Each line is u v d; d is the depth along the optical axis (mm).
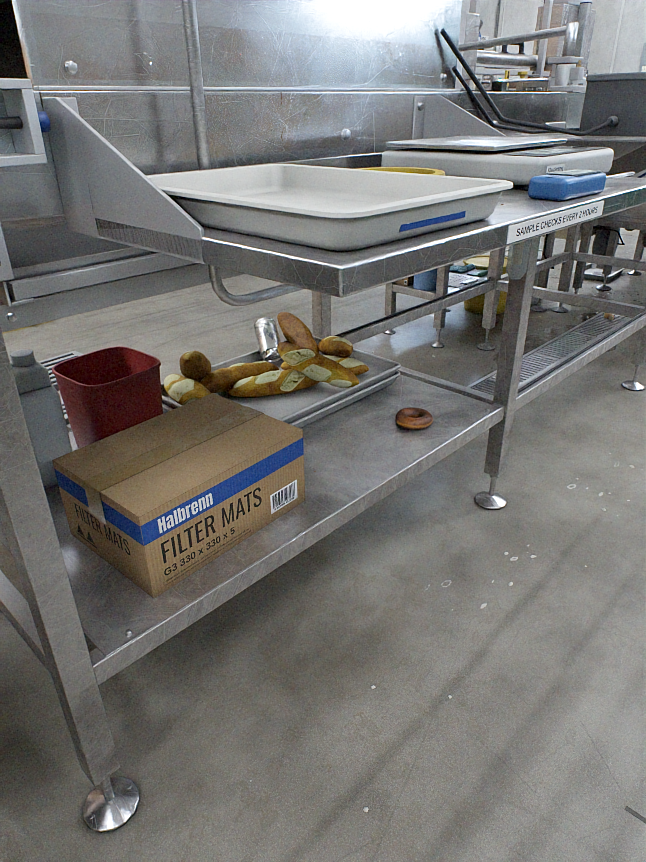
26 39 566
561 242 4969
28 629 932
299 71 796
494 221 523
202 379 1560
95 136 538
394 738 1113
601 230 3541
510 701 1178
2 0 919
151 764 1075
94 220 591
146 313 3421
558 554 1558
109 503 960
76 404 1315
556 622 1355
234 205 467
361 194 629
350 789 1031
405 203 421
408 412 1507
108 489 975
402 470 1321
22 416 671
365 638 1322
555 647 1293
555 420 2209
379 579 1485
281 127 792
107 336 3087
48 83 591
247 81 746
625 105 1082
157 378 1362
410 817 989
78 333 3135
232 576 1027
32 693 1209
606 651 1281
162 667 1261
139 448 1090
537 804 1005
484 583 1468
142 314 3405
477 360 2731
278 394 1604
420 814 993
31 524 720
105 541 1031
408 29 912
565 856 935
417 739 1111
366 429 1482
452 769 1060
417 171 731
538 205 599
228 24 704
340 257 409
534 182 628
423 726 1134
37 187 604
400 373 1818
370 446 1409
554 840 955
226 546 1079
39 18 568
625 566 1514
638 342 2365
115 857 942
